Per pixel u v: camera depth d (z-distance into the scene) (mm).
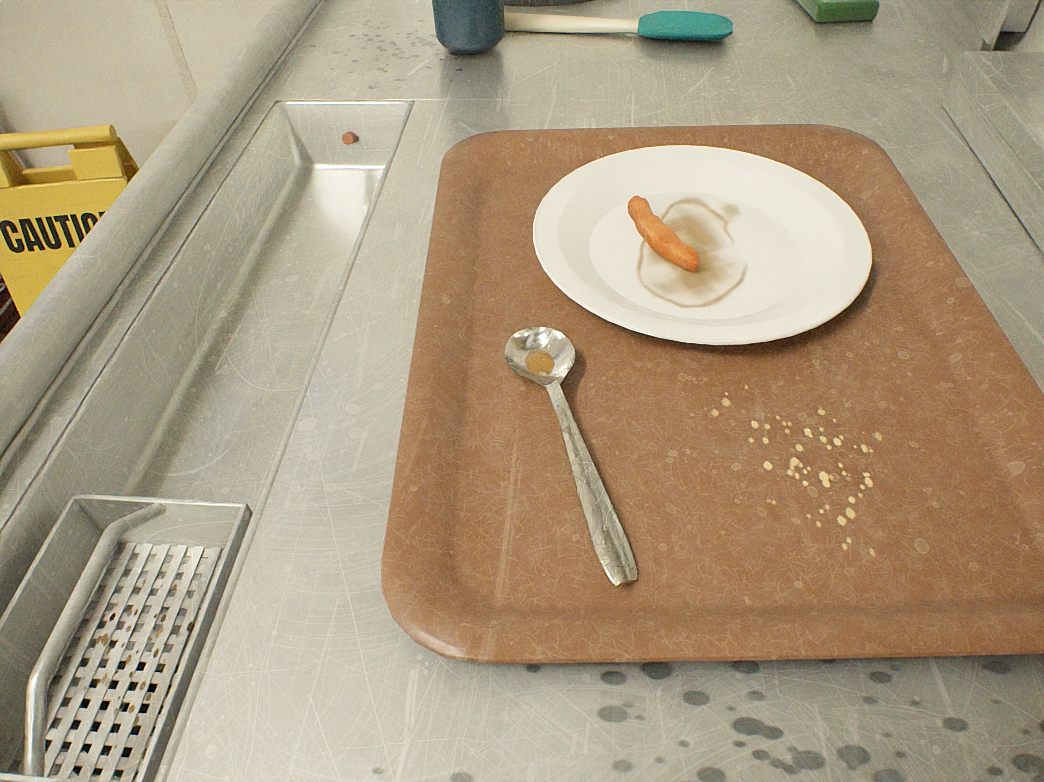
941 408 420
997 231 540
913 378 437
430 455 388
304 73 759
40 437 429
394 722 314
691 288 492
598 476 385
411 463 381
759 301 483
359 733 311
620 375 446
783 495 383
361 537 377
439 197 550
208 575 431
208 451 510
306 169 763
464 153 595
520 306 492
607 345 464
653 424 419
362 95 719
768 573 353
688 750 303
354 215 703
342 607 351
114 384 472
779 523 372
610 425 419
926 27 792
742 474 393
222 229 609
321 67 767
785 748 302
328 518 385
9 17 1419
